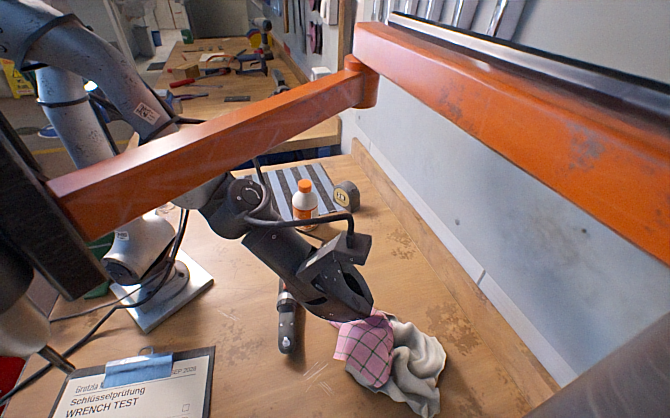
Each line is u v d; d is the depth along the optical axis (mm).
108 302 571
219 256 660
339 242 329
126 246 475
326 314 444
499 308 494
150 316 531
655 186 130
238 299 576
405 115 632
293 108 338
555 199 348
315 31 1071
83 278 223
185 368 475
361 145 934
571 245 339
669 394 129
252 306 564
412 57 288
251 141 309
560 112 165
